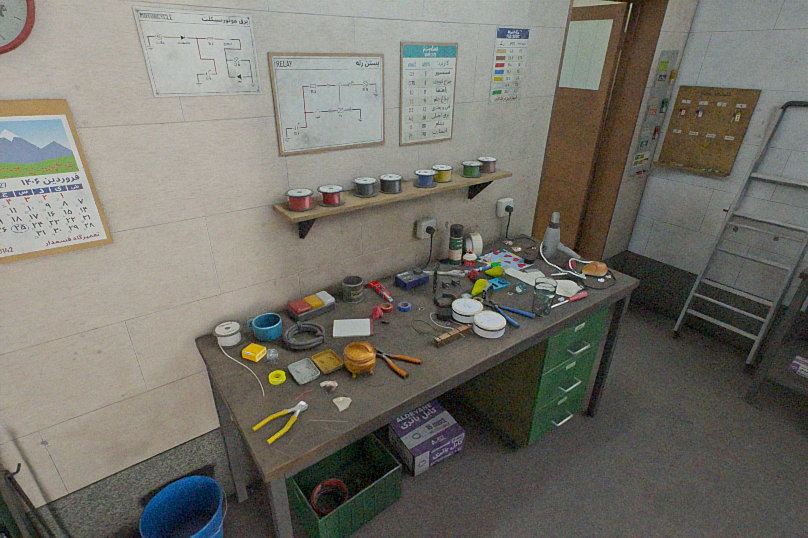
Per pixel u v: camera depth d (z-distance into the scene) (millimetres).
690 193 3027
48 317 1317
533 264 2187
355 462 2141
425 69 1752
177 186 1384
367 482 2009
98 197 1261
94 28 1138
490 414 2315
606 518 1925
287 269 1728
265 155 1509
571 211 3338
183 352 1604
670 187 3118
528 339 1642
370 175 1792
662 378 2742
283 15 1381
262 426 1234
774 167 2641
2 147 1111
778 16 2472
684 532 1883
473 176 1969
